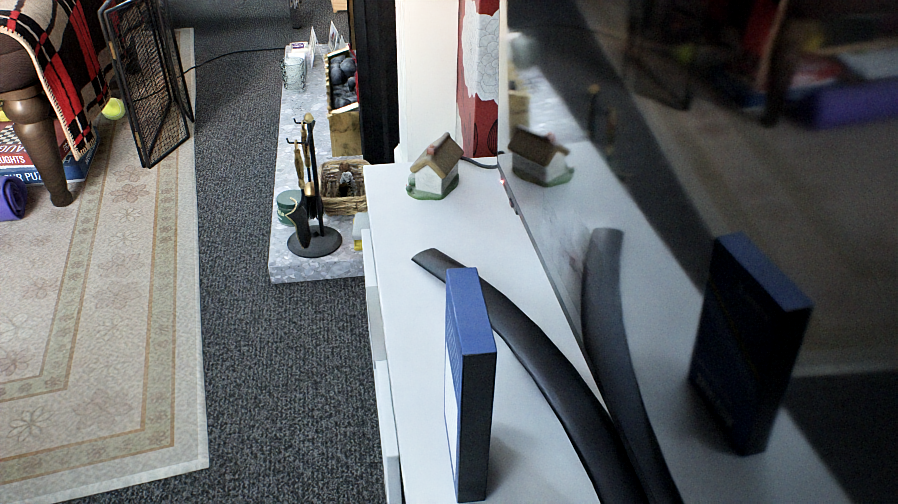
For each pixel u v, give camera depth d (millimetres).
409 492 617
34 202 1655
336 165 1739
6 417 1121
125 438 1090
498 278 873
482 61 1069
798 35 297
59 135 1746
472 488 595
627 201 514
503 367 745
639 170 485
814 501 328
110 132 1964
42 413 1129
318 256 1415
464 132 1230
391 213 993
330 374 1219
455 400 563
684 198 422
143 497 1013
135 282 1411
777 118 319
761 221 342
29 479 1027
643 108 465
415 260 884
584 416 630
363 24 1519
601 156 557
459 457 569
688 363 445
